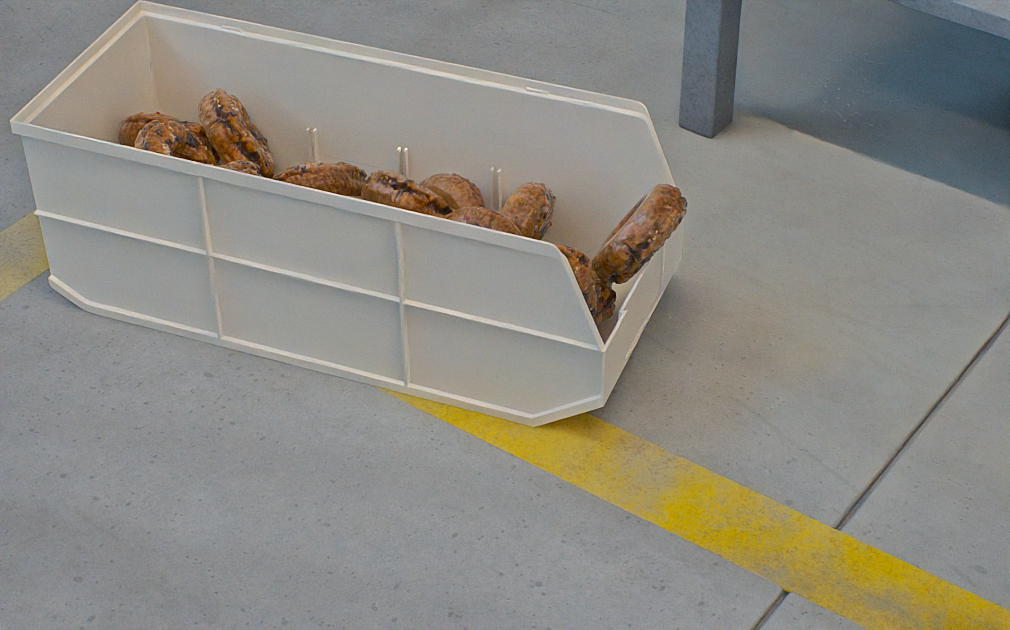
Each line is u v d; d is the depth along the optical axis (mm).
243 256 1558
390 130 1680
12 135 1879
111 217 1588
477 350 1525
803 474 1503
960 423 1549
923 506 1475
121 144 1697
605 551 1439
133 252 1604
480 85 1617
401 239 1481
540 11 2064
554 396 1524
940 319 1653
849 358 1613
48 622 1385
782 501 1480
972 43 2009
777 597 1406
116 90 1691
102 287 1645
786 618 1386
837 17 2052
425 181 1668
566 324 1473
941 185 1809
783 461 1515
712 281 1695
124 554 1438
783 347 1624
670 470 1507
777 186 1808
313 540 1449
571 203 1654
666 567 1426
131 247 1601
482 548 1442
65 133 1541
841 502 1479
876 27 2036
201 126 1679
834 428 1545
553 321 1476
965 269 1708
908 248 1732
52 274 1658
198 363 1610
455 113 1643
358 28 2037
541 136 1624
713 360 1611
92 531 1457
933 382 1588
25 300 1677
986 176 1820
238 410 1564
